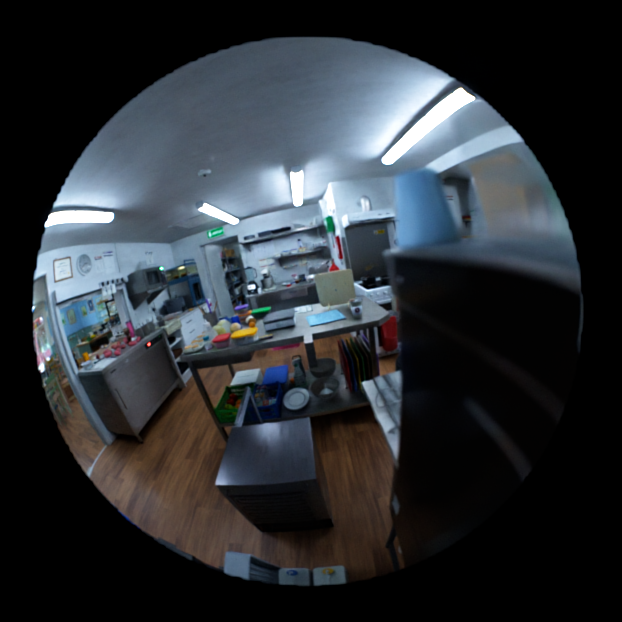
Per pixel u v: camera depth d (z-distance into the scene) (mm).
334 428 1701
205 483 1241
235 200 2546
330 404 1660
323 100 863
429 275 218
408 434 349
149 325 2399
